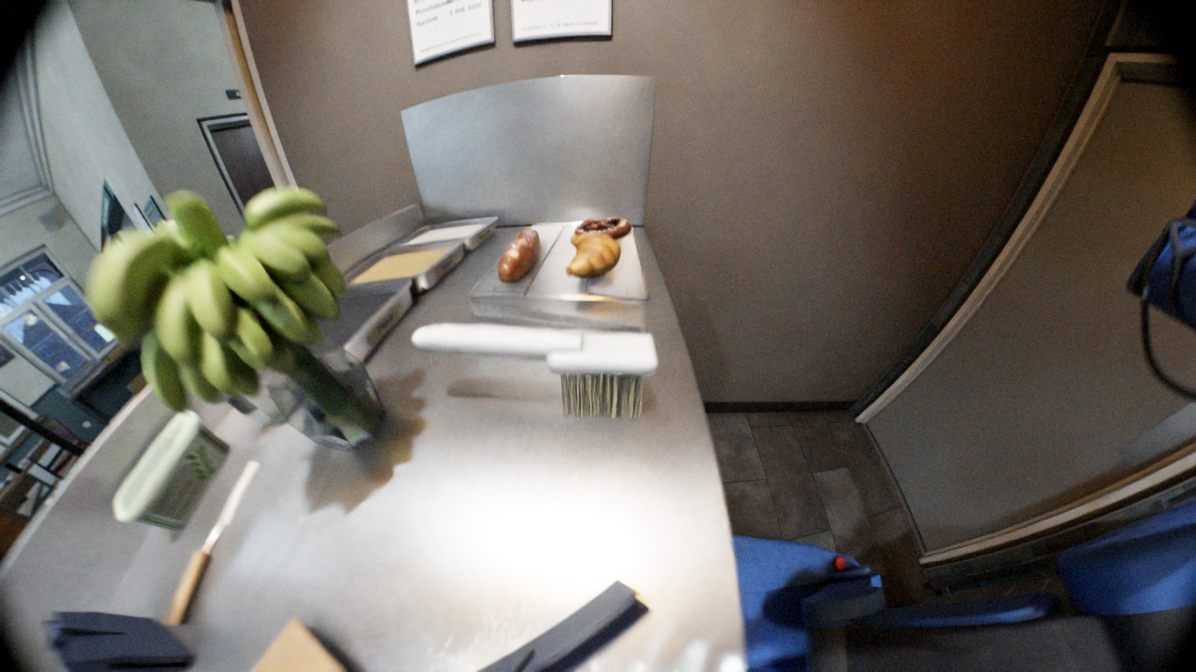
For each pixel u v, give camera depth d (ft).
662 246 2.236
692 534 0.463
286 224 0.284
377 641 0.251
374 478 0.512
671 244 2.213
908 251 1.712
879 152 1.173
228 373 0.186
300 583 0.275
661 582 0.396
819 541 2.437
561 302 1.116
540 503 0.517
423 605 0.329
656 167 1.731
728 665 0.262
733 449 3.654
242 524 0.305
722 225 2.020
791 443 3.644
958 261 1.529
